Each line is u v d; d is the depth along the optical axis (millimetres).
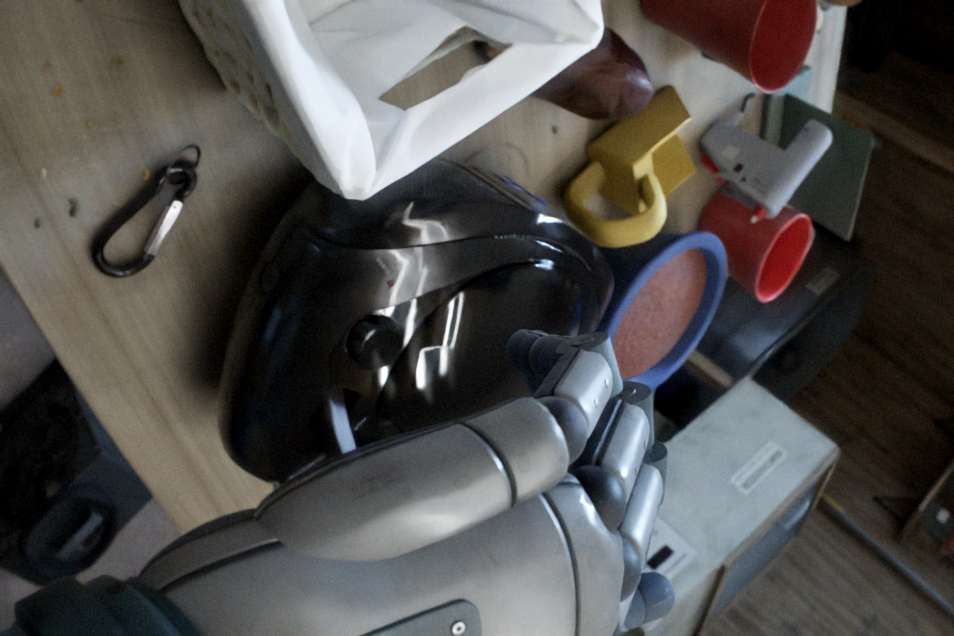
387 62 343
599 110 520
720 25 483
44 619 106
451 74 481
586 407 162
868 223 2757
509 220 425
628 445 178
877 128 1909
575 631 158
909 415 2812
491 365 467
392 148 311
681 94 649
